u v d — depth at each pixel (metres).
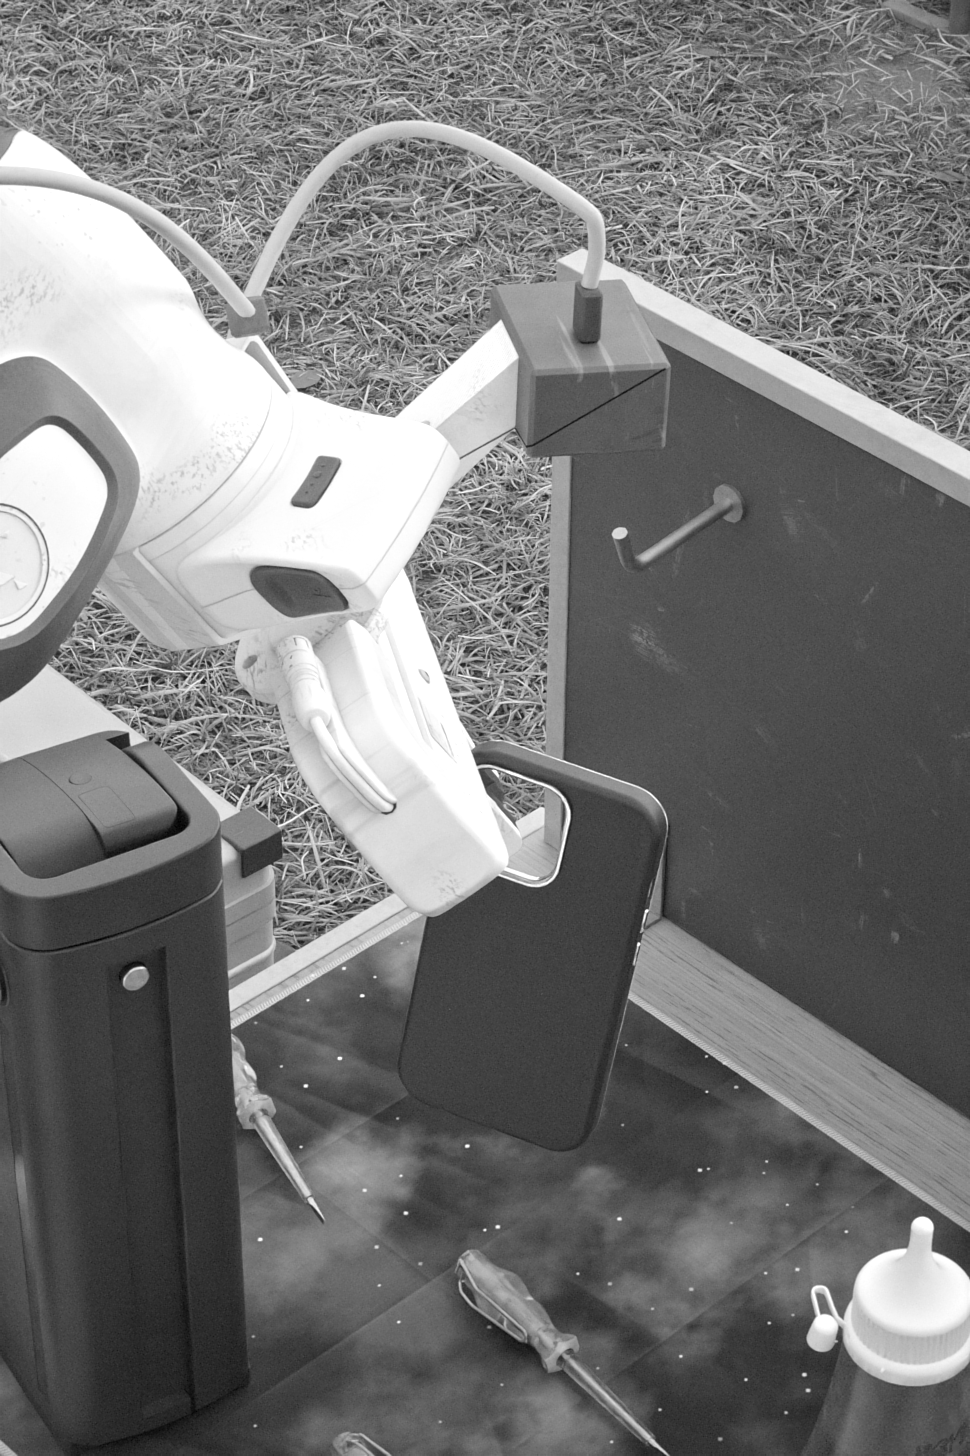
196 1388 1.464
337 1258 1.557
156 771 1.336
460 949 1.272
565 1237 1.568
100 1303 1.407
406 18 4.154
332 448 1.133
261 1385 1.497
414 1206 1.583
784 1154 1.611
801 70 4.067
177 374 1.107
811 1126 1.625
